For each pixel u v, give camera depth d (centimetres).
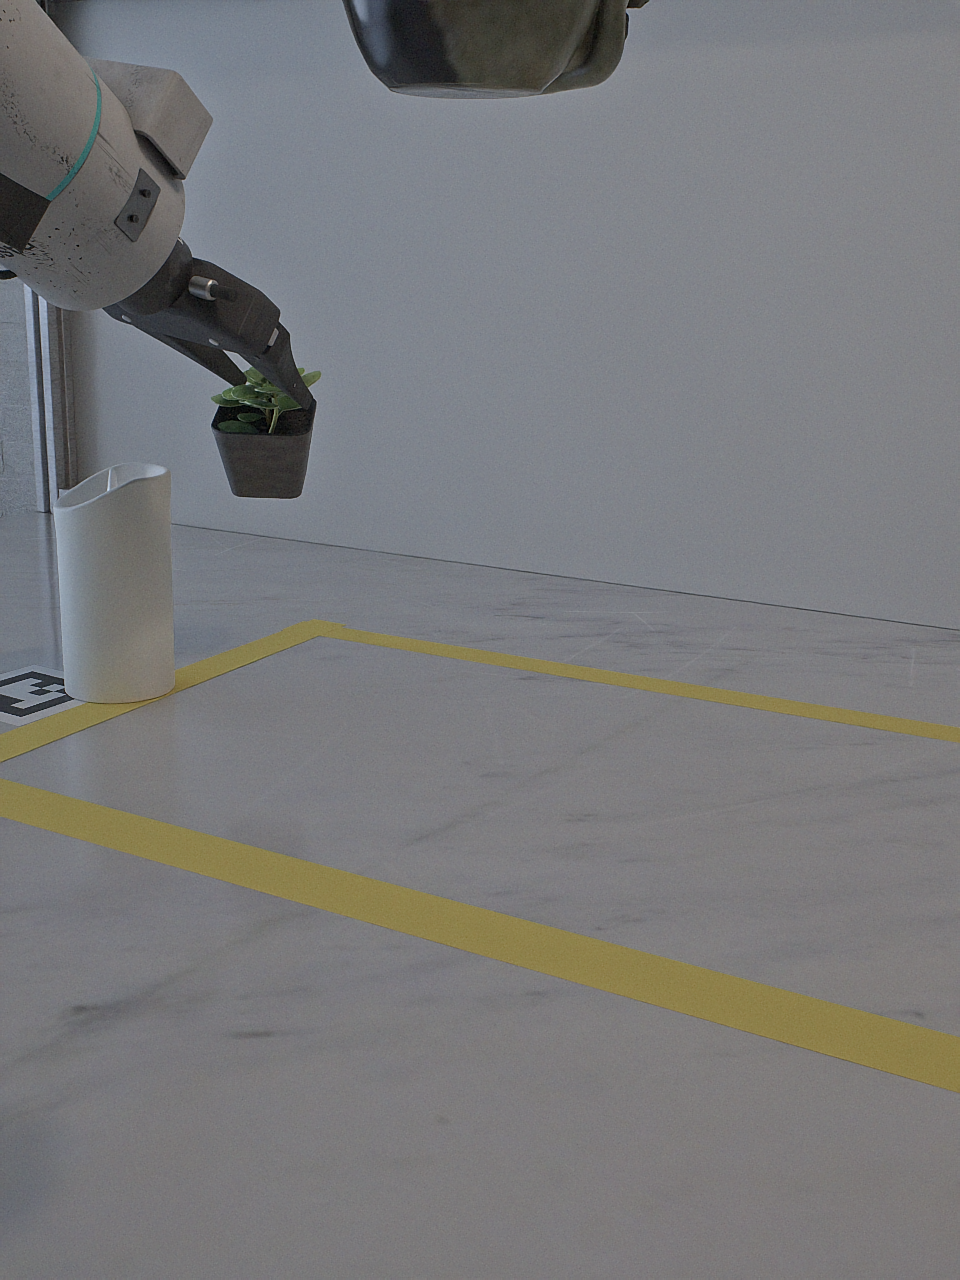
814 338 103.1
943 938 46.3
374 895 47.4
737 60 100.5
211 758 62.1
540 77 19.7
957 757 68.6
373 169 118.0
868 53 95.9
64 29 130.7
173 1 123.7
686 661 87.7
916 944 45.7
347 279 122.3
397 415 123.5
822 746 69.3
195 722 67.8
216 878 48.2
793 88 99.1
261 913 45.4
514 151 111.1
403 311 120.3
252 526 135.5
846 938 45.9
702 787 61.5
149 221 50.8
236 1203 30.1
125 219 49.6
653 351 109.7
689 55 102.1
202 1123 33.1
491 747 66.1
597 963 42.9
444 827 54.6
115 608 68.7
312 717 69.8
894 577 104.9
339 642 88.0
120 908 45.3
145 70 50.2
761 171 101.7
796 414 105.3
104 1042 36.6
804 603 109.0
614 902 47.9
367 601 102.9
